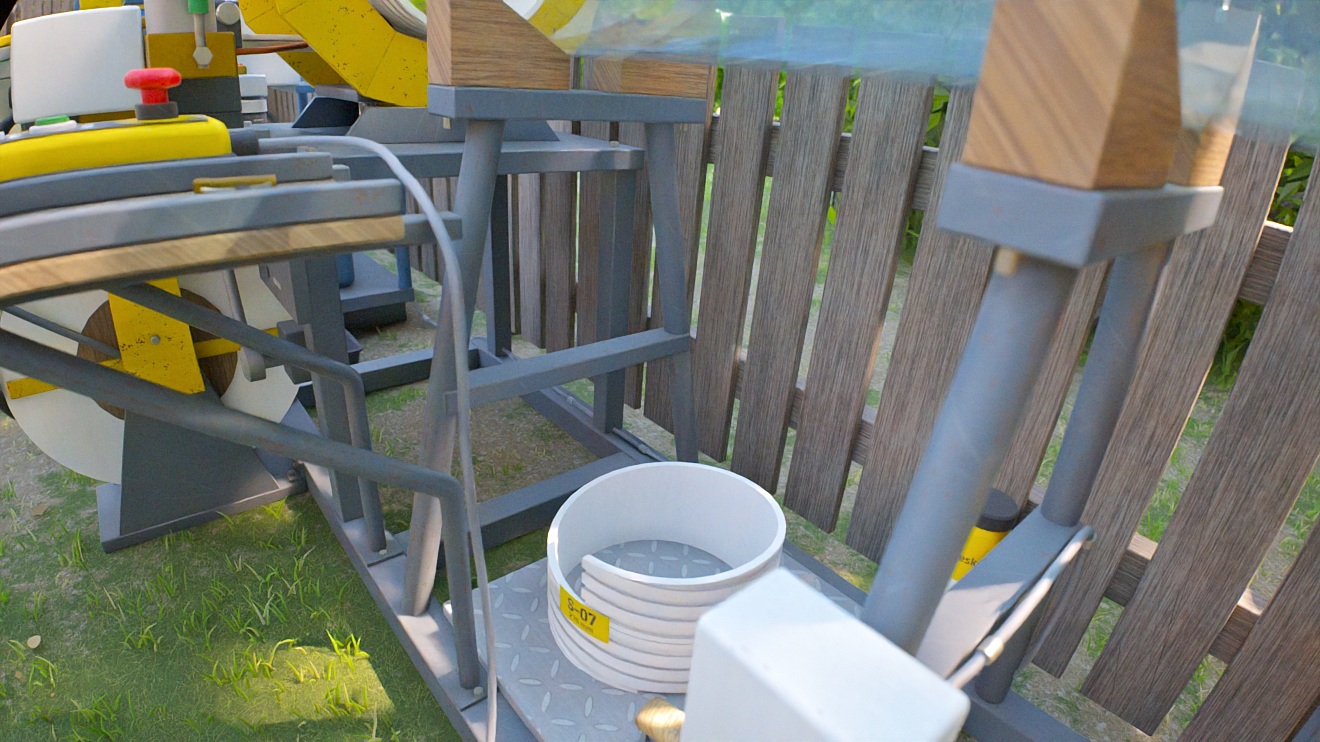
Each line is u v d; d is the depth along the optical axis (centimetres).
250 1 81.8
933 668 38.7
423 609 74.0
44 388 73.0
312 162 45.9
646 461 107.8
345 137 50.1
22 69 51.0
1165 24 20.9
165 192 40.3
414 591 72.7
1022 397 27.4
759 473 103.3
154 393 36.7
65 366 32.7
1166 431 59.1
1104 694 68.9
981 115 23.2
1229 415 54.6
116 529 84.0
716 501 82.1
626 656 63.1
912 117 71.1
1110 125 20.2
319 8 69.9
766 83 84.9
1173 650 62.2
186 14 56.8
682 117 70.3
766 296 93.5
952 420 28.5
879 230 77.7
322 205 34.8
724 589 60.4
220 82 72.9
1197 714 61.6
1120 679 67.2
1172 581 61.2
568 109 61.0
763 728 27.8
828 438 91.1
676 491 83.7
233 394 90.9
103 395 34.6
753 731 28.4
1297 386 49.9
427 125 82.8
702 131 95.0
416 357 137.2
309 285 72.6
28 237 25.9
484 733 61.3
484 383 68.0
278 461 103.4
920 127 70.9
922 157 73.3
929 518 29.4
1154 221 27.2
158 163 39.8
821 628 29.7
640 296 115.4
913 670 27.8
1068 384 65.9
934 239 73.0
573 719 61.8
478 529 54.1
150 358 77.1
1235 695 58.2
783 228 88.4
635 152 94.6
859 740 24.5
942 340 75.2
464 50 53.0
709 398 108.3
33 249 26.2
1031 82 21.6
